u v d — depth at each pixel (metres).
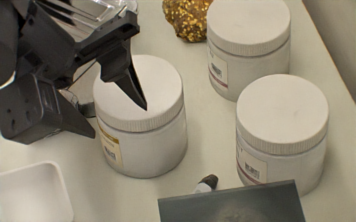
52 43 0.749
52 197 0.936
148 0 1.141
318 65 1.048
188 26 1.074
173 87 0.902
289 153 0.858
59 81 0.769
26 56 0.740
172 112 0.892
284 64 0.990
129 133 0.893
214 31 0.954
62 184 0.923
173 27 1.099
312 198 0.921
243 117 0.871
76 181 0.953
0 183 0.938
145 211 0.922
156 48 1.082
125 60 0.752
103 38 0.766
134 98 0.807
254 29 0.953
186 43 1.085
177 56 1.070
